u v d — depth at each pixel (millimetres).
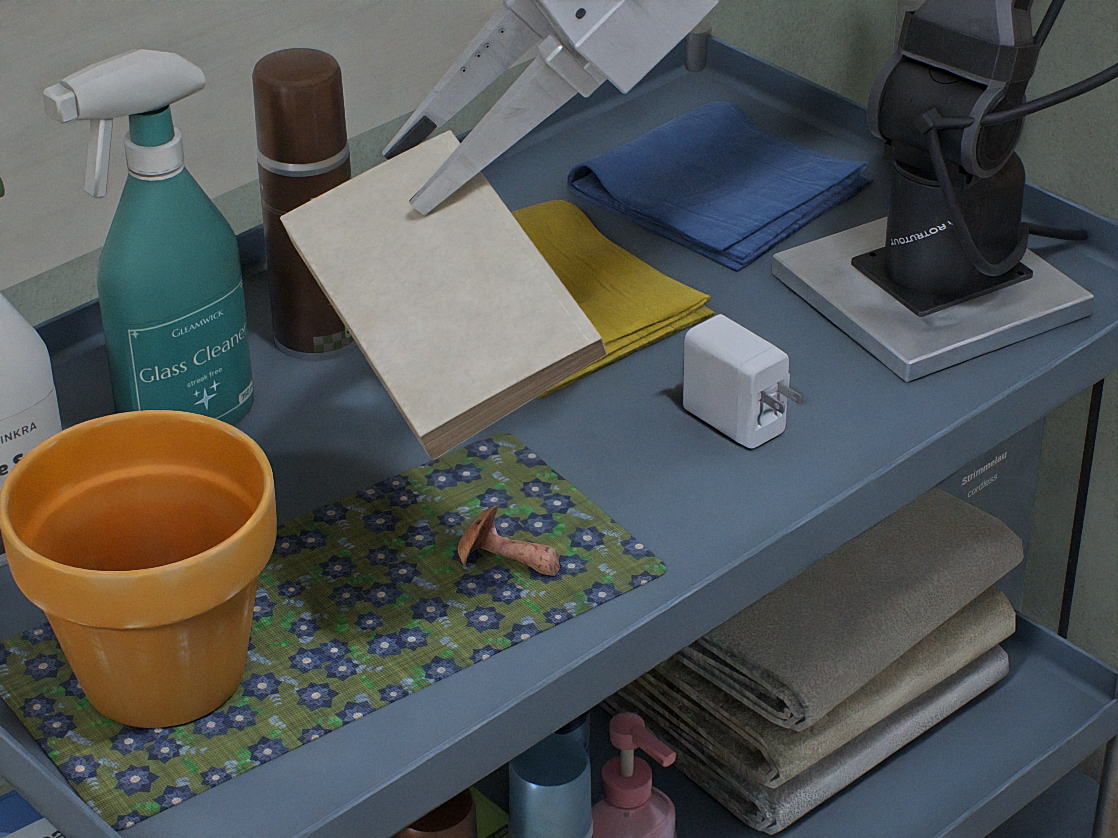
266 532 1266
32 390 1382
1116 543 2349
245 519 1319
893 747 1802
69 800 1234
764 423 1509
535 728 1309
